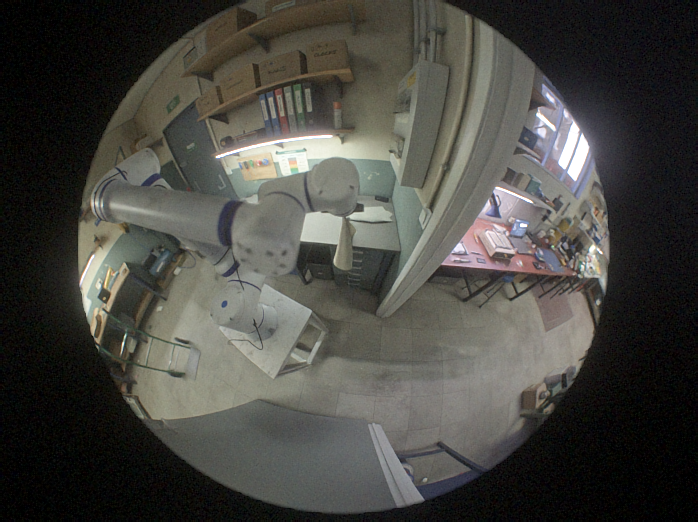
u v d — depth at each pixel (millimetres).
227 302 413
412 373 967
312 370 1034
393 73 530
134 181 142
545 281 1250
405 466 315
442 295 1447
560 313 771
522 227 890
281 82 497
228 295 431
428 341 1142
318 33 342
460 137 269
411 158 481
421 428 607
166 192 140
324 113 810
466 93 182
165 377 629
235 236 181
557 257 741
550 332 707
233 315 384
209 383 798
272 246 168
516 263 786
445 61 196
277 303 694
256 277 542
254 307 489
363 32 326
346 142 964
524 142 416
